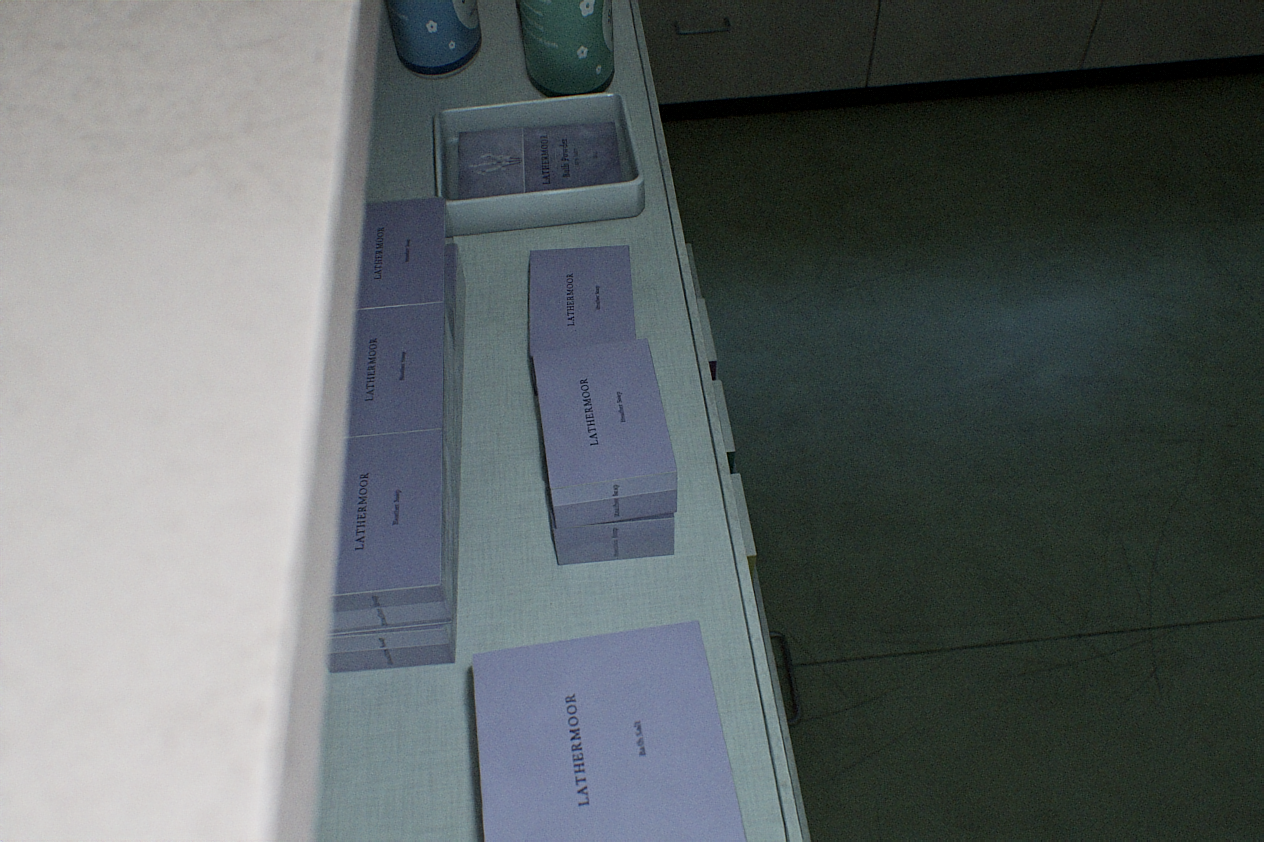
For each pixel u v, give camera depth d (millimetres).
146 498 154
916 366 1931
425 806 490
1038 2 2220
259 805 127
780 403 1886
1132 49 2327
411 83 846
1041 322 1990
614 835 391
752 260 2115
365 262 615
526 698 425
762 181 2264
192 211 194
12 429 163
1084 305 2014
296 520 152
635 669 431
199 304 179
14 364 172
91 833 125
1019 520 1722
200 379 169
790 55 2257
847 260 2107
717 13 2169
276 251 187
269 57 224
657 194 754
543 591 558
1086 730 1503
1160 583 1644
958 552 1688
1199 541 1688
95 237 190
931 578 1660
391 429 538
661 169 771
